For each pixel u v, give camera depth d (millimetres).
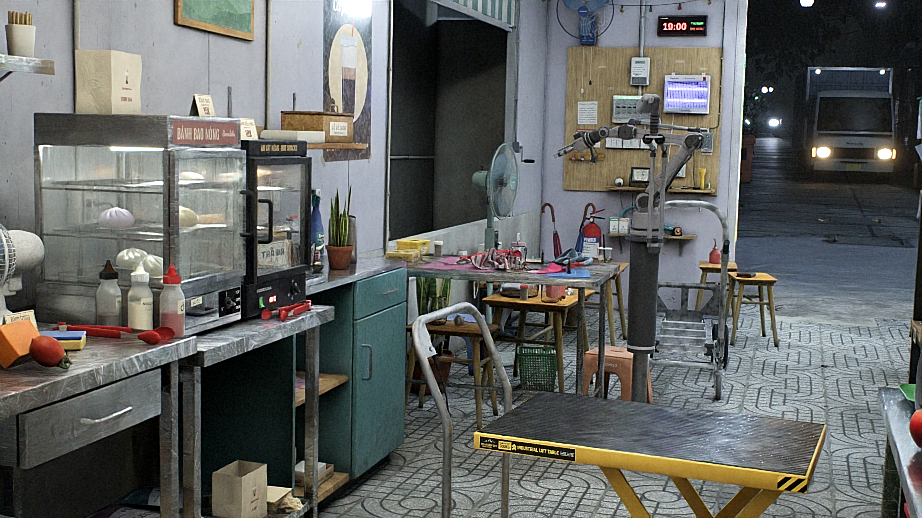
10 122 2824
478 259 4669
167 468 2540
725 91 8132
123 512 3064
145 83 3390
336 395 3942
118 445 3360
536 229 8517
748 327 7833
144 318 2518
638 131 4551
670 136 4477
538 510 3871
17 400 1960
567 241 8593
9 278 2536
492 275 4449
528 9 7896
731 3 8059
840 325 8016
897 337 7567
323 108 4644
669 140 4480
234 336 2761
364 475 4201
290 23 4309
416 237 6007
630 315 4571
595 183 8468
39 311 2712
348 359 3915
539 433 2468
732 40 8082
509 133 7682
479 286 6598
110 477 3329
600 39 8365
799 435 2503
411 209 8452
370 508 3850
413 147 8417
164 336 2484
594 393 4771
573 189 8523
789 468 2246
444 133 8856
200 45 3683
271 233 2950
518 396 5573
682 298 6540
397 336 4294
